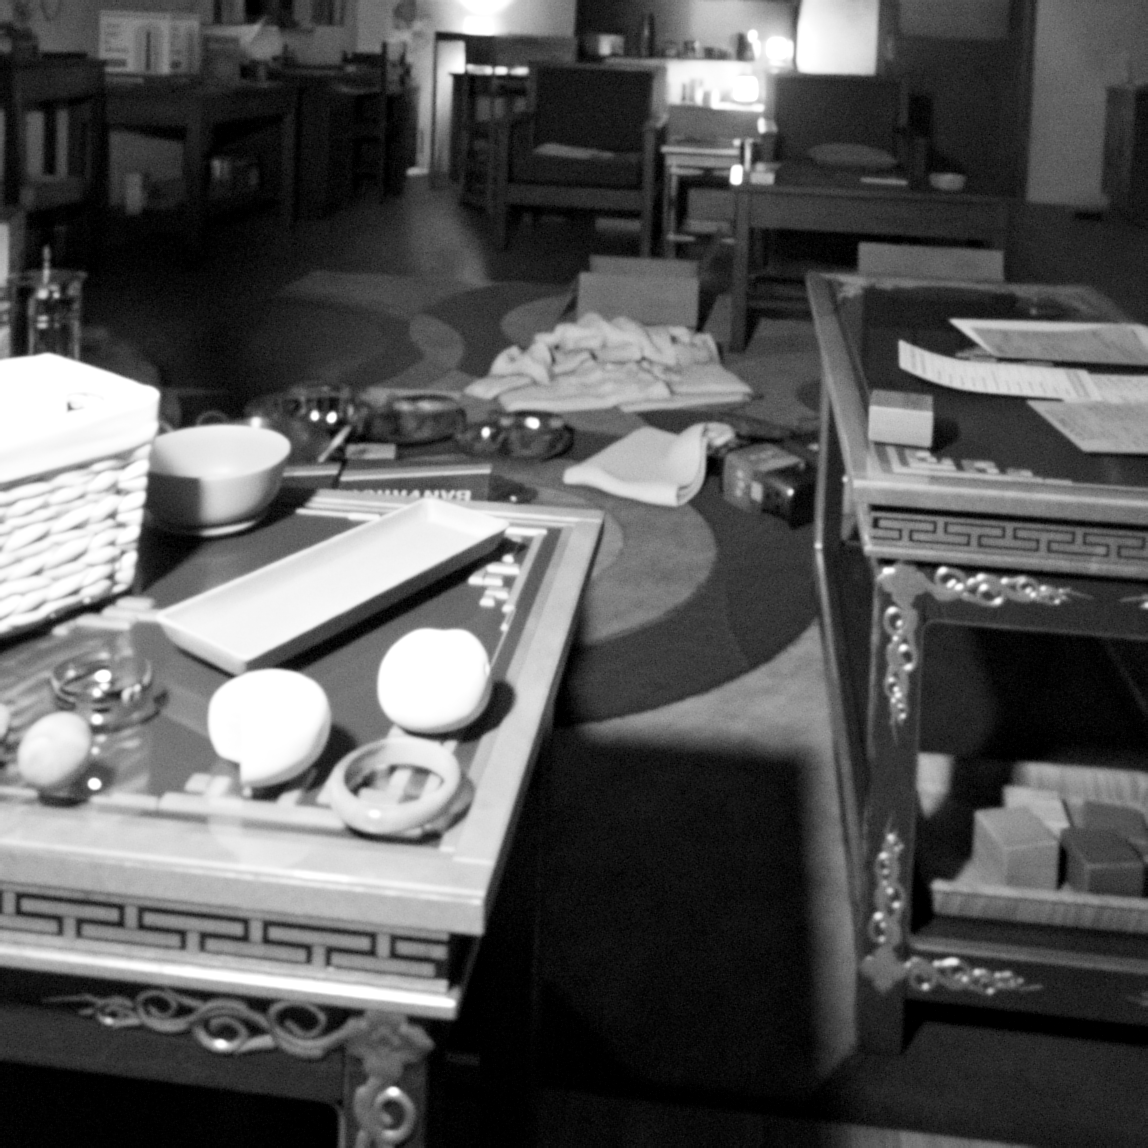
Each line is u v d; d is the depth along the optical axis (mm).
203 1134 987
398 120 7203
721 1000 1285
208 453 1066
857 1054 1223
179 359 3591
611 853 1508
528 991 1011
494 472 2781
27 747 638
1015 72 8200
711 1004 1279
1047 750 1575
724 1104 1166
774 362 3818
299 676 696
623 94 6063
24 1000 654
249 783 650
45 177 4653
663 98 6150
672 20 8278
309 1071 640
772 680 1928
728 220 5942
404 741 682
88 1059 652
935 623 1908
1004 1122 1154
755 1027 1251
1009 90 8209
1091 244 6439
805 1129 1145
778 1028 1251
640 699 1858
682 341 3602
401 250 5494
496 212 5566
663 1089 1177
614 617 2115
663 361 3520
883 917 1214
